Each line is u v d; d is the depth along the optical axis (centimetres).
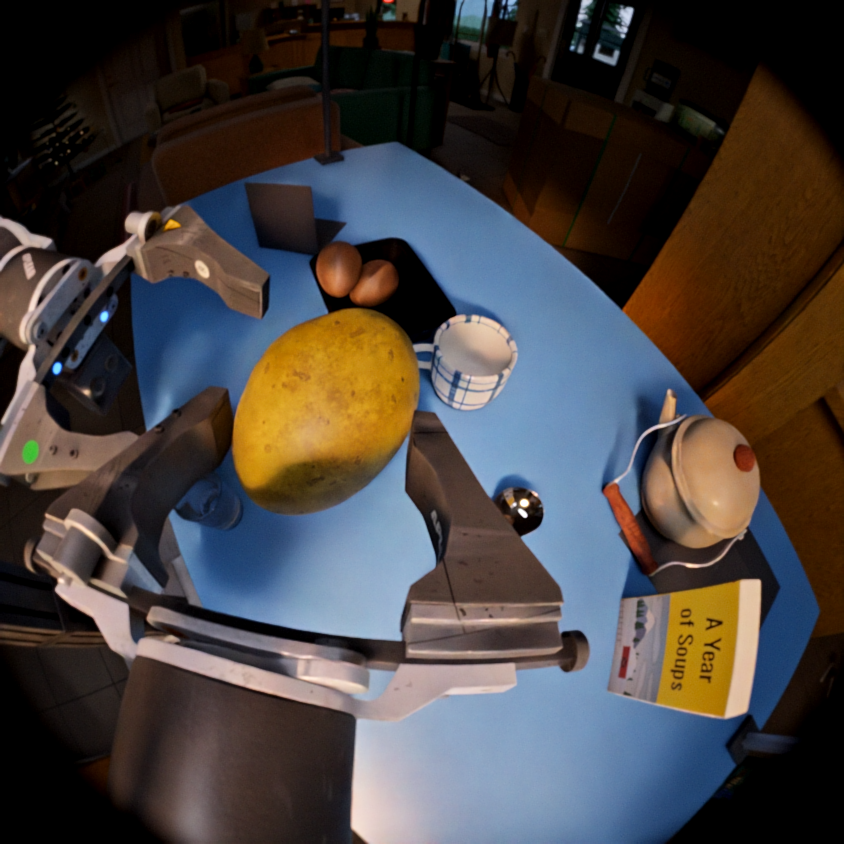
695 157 115.2
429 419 13.9
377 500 36.6
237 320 46.1
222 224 57.6
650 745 24.4
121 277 13.8
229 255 15.2
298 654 5.7
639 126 109.5
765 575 34.4
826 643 80.1
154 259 14.5
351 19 299.7
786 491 52.3
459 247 57.4
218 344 44.0
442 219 61.4
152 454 10.0
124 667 70.4
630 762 23.5
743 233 42.9
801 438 46.0
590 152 127.9
